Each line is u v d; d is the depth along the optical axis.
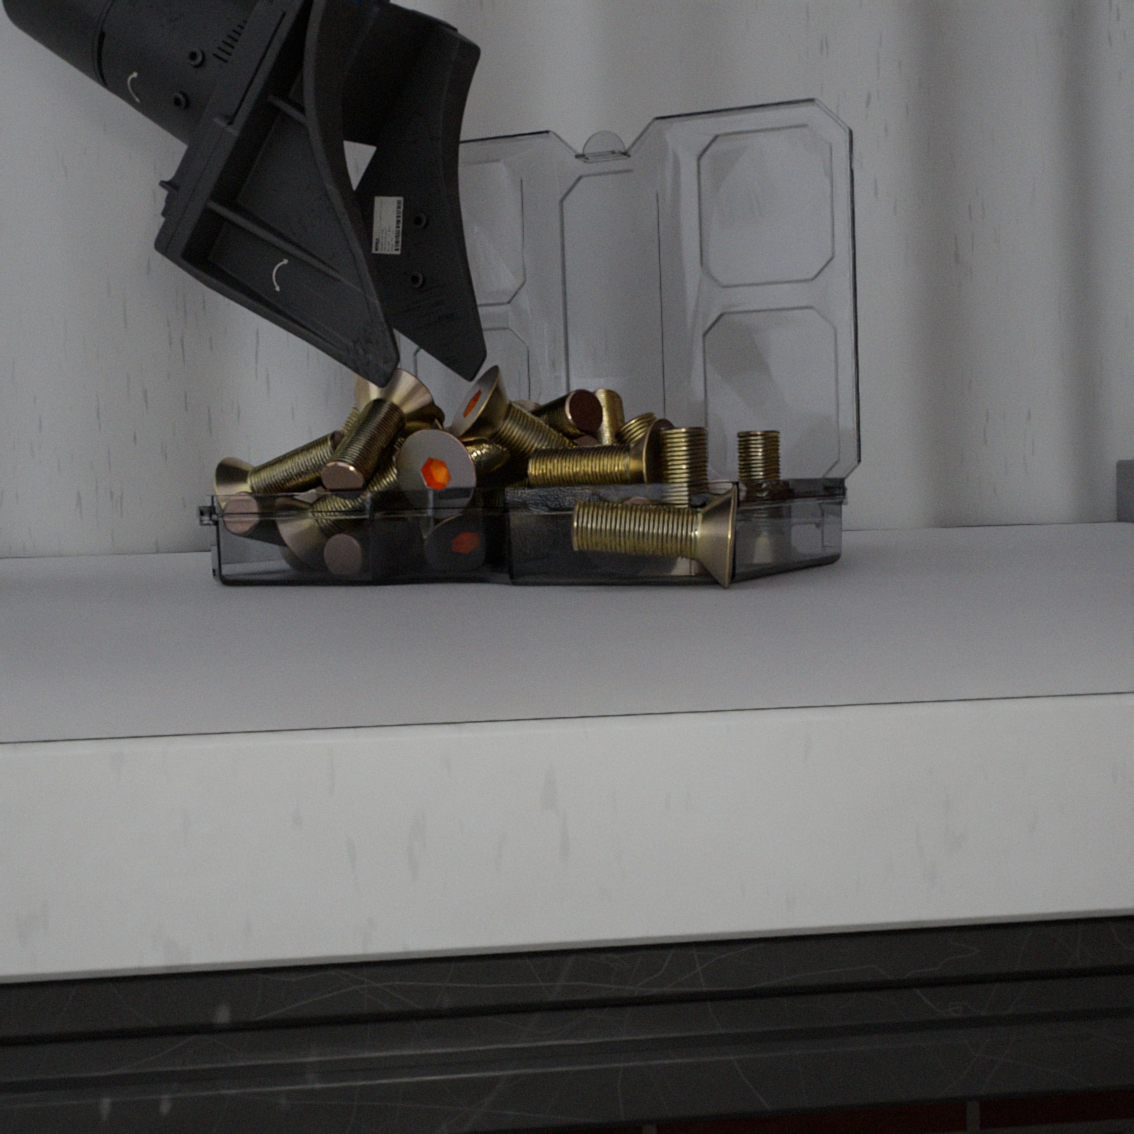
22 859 0.240
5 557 0.952
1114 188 1.021
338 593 0.550
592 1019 0.268
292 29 0.536
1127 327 1.023
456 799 0.247
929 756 0.255
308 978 0.256
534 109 0.983
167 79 0.588
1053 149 1.009
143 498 0.953
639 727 0.250
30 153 0.938
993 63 1.009
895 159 0.992
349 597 0.529
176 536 0.960
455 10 0.965
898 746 0.255
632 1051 0.264
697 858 0.252
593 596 0.502
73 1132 0.253
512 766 0.248
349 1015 0.257
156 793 0.242
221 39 0.581
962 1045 0.268
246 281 0.572
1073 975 0.277
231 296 0.562
